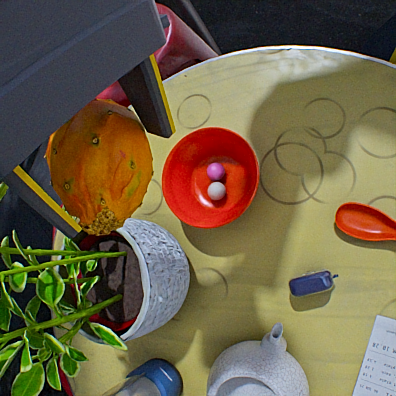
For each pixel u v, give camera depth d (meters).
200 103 0.433
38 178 1.708
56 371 0.229
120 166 0.148
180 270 0.340
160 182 0.445
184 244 0.415
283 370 0.280
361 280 0.310
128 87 0.153
